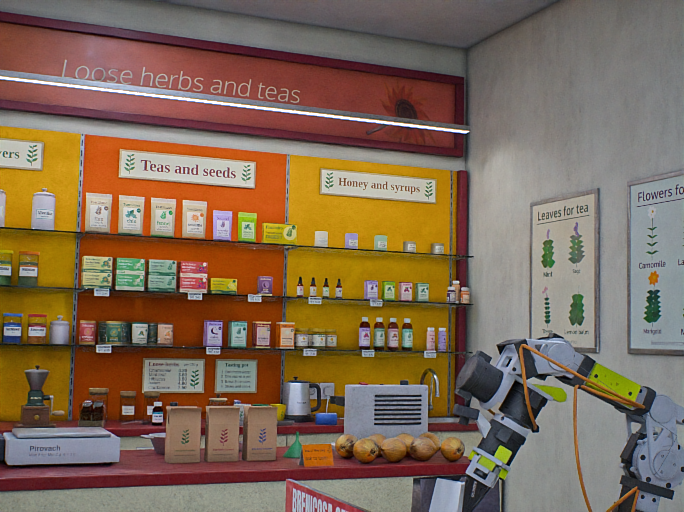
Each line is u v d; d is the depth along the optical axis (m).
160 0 4.946
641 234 4.152
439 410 5.396
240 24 5.128
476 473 1.438
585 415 4.456
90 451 2.889
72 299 4.674
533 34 5.019
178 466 2.926
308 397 4.867
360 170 5.312
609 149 4.399
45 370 4.295
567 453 4.565
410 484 3.072
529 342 1.489
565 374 1.502
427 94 5.512
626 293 4.238
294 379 5.081
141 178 4.836
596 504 4.349
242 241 4.841
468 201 5.542
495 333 5.203
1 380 4.524
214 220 4.803
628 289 4.206
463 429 4.941
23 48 4.671
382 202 5.350
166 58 4.940
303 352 4.891
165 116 4.917
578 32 4.662
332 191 5.230
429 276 5.431
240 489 2.858
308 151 5.227
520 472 4.915
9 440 2.804
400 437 3.284
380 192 5.341
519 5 4.905
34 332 4.444
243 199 5.042
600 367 1.508
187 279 4.713
